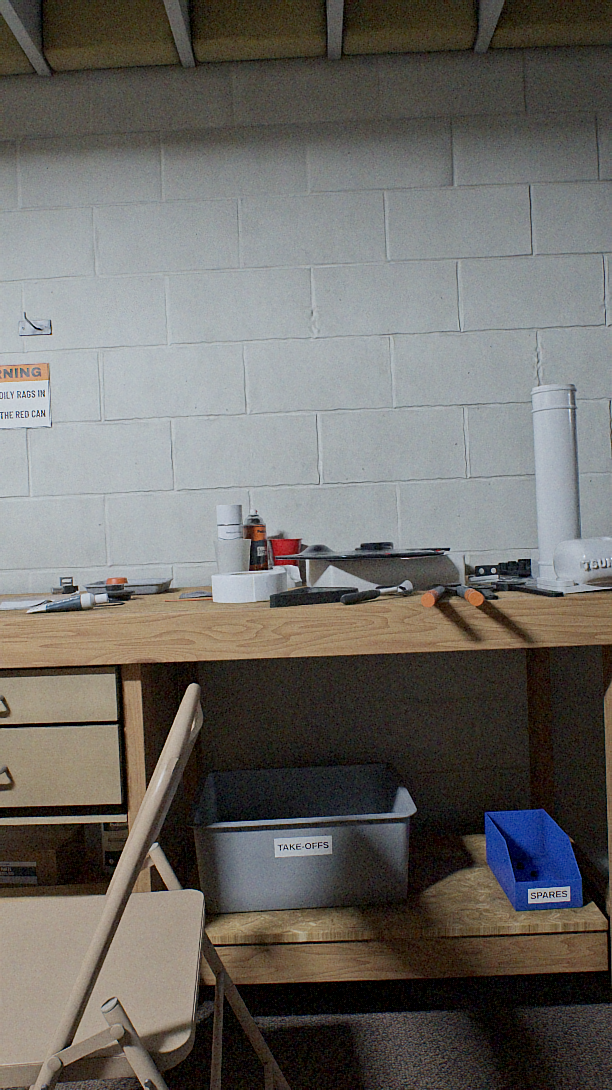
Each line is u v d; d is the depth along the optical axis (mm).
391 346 2047
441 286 2043
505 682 2049
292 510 2055
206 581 2060
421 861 1754
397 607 1318
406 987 1648
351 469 2050
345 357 2048
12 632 1329
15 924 1140
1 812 1408
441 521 2049
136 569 2062
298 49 1993
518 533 2046
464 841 1856
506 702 2050
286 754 2060
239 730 2062
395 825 1543
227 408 2055
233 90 2048
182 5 1839
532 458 2042
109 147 2054
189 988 960
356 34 1955
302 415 2050
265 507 2057
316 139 2044
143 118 2052
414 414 2046
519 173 2036
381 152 2042
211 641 1324
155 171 2053
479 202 2038
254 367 2052
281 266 2052
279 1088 1260
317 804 1868
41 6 1977
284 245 2049
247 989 1666
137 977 989
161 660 1325
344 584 1564
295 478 2053
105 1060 834
